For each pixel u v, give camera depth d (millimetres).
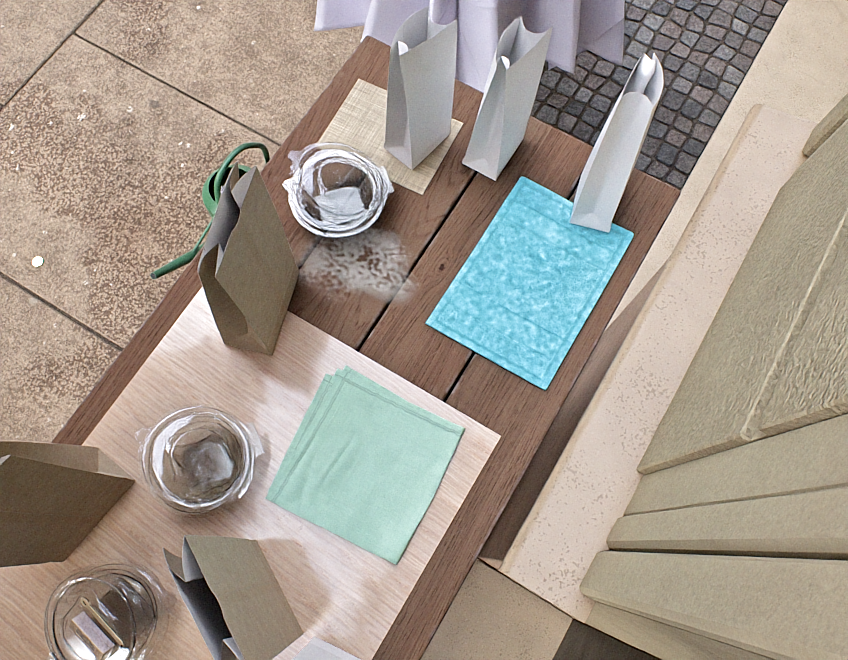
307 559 847
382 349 930
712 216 889
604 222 960
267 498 863
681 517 566
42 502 698
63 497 732
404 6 1531
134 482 876
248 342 917
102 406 907
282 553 849
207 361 924
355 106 1045
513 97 842
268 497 863
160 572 843
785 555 395
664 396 808
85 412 905
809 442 432
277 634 688
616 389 820
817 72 2150
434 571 844
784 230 747
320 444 886
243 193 703
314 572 842
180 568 600
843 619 293
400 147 1001
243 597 640
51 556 805
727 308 796
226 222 735
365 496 866
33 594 836
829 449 403
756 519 432
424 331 937
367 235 982
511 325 935
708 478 570
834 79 2142
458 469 880
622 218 988
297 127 1036
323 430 891
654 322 845
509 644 1655
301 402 907
